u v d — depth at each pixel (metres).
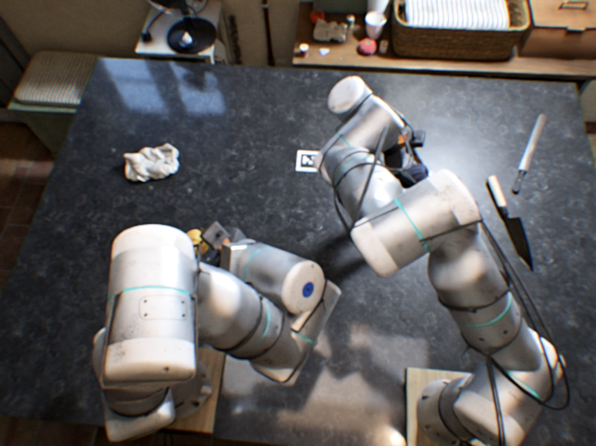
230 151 1.559
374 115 0.977
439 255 0.694
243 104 1.652
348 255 1.376
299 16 1.937
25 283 1.357
